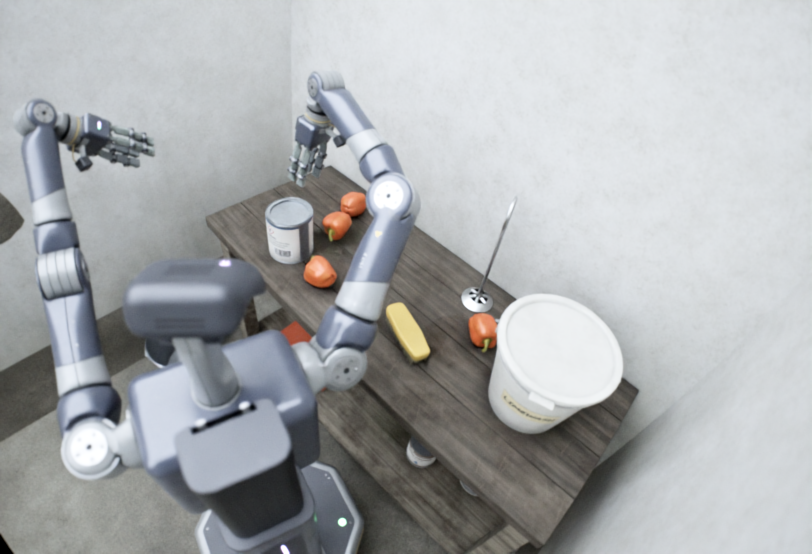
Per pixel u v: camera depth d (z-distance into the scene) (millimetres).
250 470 467
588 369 846
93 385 640
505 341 857
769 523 360
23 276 1165
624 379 1114
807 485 344
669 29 688
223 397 626
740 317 825
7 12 779
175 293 483
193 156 1435
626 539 678
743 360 757
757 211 719
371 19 1162
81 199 1198
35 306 1246
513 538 929
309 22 1344
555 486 881
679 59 701
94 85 1047
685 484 626
